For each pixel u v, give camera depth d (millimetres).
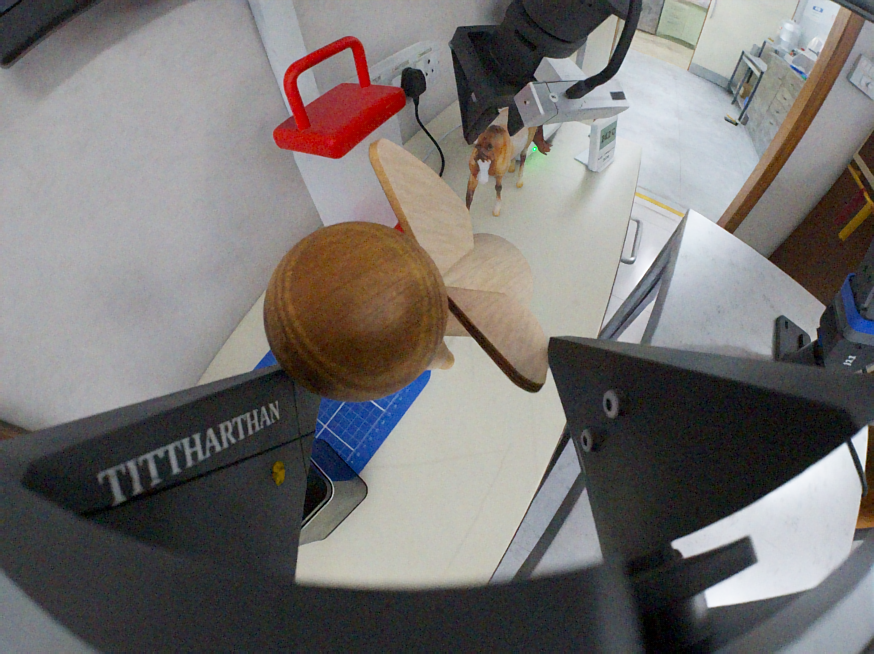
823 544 184
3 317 117
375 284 69
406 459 301
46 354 162
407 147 531
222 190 287
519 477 287
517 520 268
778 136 890
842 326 180
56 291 161
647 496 51
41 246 137
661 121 2097
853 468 215
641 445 54
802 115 698
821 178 814
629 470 58
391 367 75
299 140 211
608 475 68
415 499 283
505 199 454
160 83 171
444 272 127
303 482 86
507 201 451
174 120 202
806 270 948
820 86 549
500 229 426
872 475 565
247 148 289
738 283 367
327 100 230
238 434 60
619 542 59
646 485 52
